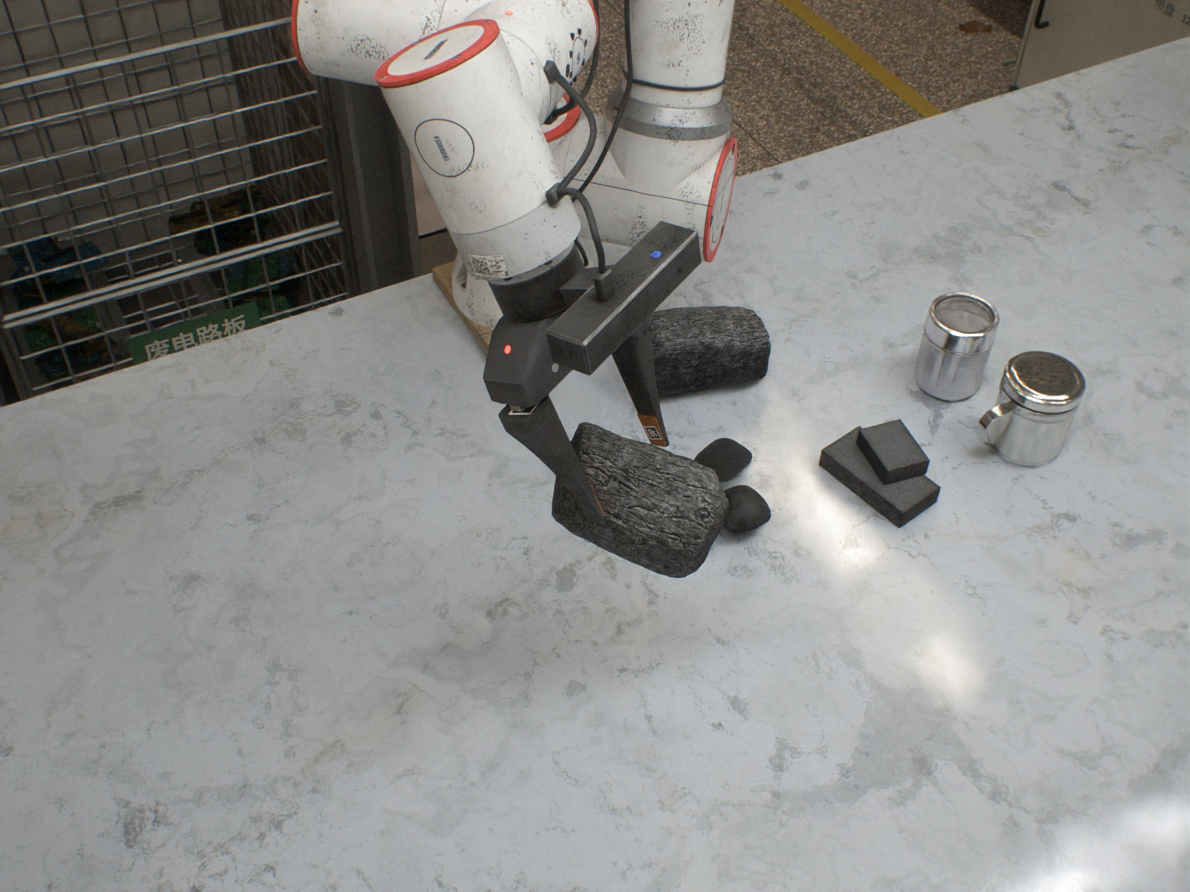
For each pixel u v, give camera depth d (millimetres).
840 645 1099
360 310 1389
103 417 1277
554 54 837
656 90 1162
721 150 1198
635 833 981
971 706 1059
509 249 815
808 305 1400
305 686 1068
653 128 1167
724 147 1201
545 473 1231
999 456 1250
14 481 1219
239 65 2514
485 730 1041
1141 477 1233
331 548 1167
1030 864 967
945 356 1259
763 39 3414
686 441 1261
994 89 3256
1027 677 1079
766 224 1497
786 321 1382
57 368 2317
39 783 1006
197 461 1238
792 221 1502
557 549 1168
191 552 1163
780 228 1492
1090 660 1091
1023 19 3496
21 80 1679
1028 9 3533
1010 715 1054
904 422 1281
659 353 1252
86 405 1288
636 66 1165
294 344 1352
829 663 1087
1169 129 1638
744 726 1045
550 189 808
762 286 1421
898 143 1612
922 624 1115
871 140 1616
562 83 824
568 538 1177
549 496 1211
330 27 872
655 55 1148
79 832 978
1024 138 1621
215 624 1109
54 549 1164
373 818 988
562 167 1215
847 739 1038
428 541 1173
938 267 1446
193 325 2041
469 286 1334
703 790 1006
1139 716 1054
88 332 2288
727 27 1153
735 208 1518
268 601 1126
